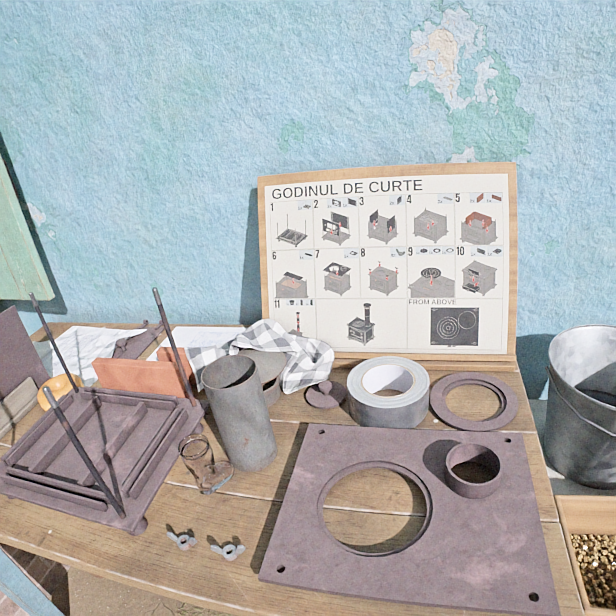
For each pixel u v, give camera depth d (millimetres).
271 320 757
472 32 559
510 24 541
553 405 627
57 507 468
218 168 771
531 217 685
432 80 611
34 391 743
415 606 367
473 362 680
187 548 451
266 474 545
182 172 791
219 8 617
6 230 821
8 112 800
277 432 615
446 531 416
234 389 481
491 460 478
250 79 672
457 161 669
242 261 866
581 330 683
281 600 389
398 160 692
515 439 512
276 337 714
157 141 767
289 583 387
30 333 1167
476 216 645
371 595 366
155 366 682
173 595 414
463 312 672
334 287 722
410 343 703
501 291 651
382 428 568
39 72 737
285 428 620
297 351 701
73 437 382
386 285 699
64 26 679
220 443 607
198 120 729
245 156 748
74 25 675
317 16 596
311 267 728
